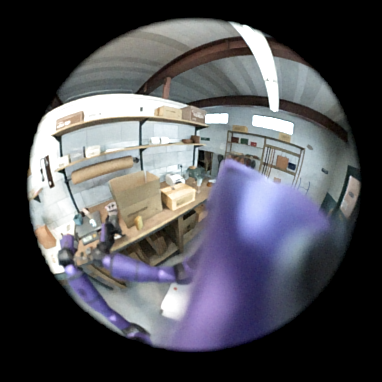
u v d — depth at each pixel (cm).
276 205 9.3
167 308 45.0
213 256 5.1
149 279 31.5
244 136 288.5
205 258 5.3
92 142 67.4
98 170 72.1
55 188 35.7
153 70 92.3
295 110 109.8
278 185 14.8
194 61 60.4
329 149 92.1
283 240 5.0
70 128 30.4
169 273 37.8
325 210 114.1
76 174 52.7
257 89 127.1
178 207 106.3
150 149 130.3
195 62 62.5
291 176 218.7
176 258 128.6
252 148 284.2
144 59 54.5
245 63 60.4
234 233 6.4
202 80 141.2
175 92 206.0
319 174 142.8
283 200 10.2
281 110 134.7
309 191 179.1
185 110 125.5
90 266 33.0
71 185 56.9
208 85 161.8
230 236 6.2
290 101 104.7
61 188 44.3
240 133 287.0
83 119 41.7
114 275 23.1
